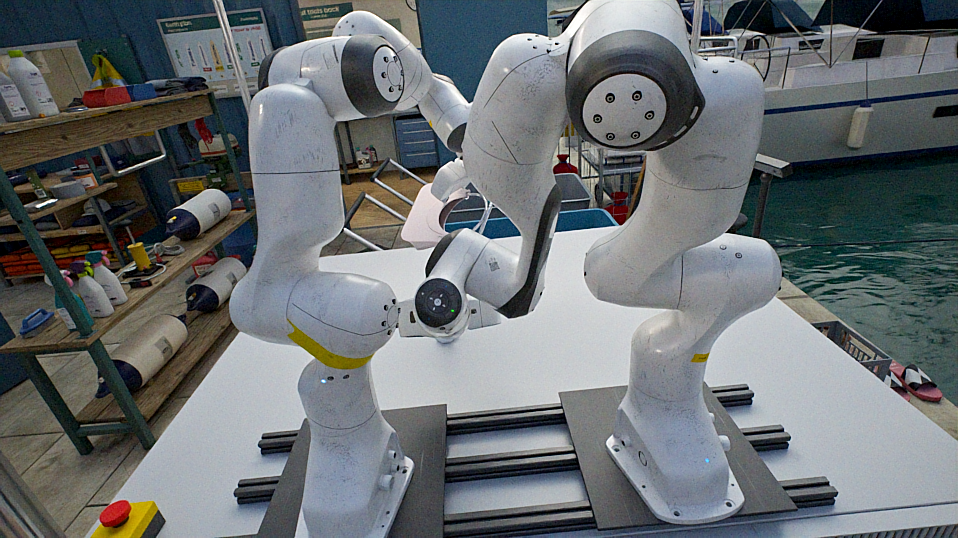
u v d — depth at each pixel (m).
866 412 0.856
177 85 2.573
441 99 0.976
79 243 4.180
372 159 6.336
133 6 3.736
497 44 3.641
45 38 3.815
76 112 1.904
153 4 3.703
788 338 1.070
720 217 0.508
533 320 1.241
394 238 4.266
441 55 3.760
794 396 0.908
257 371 1.155
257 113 0.552
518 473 0.800
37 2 3.716
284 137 0.550
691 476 0.663
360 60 0.572
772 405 0.893
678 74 0.365
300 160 0.559
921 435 0.800
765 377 0.963
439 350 1.160
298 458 0.842
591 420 0.856
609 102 0.375
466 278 0.702
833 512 0.694
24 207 1.713
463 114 0.959
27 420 2.425
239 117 4.122
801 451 0.794
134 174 4.272
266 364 1.178
